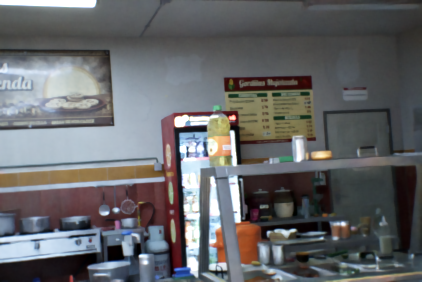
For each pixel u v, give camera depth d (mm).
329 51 7355
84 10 5598
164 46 6807
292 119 7160
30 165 6314
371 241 4343
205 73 6916
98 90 6567
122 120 6624
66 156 6439
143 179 6634
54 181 6383
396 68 7582
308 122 7212
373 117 7449
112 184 6540
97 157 6525
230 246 2354
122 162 6593
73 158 6457
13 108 6324
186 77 6852
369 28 7123
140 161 6646
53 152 6407
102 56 6608
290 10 6049
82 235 6032
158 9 5637
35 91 6396
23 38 6407
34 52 6423
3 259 5819
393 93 7549
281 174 7075
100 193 6500
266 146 7056
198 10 5816
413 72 7292
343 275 2664
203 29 6582
